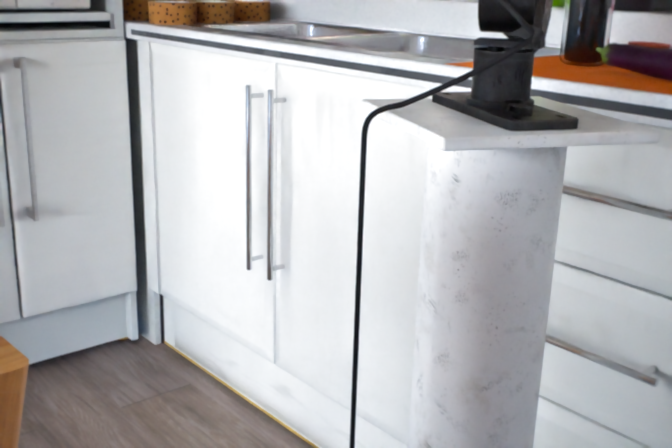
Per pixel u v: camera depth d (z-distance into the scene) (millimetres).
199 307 1943
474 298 844
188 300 1978
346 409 1647
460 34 1772
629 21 1472
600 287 1094
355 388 902
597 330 1106
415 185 1322
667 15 1418
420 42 1799
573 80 1075
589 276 1107
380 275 1426
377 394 1489
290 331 1668
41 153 1873
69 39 1871
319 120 1480
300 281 1611
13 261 1895
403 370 1423
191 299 1966
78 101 1900
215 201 1803
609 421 1120
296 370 1677
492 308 843
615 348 1090
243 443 1762
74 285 2008
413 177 1323
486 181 806
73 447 1730
